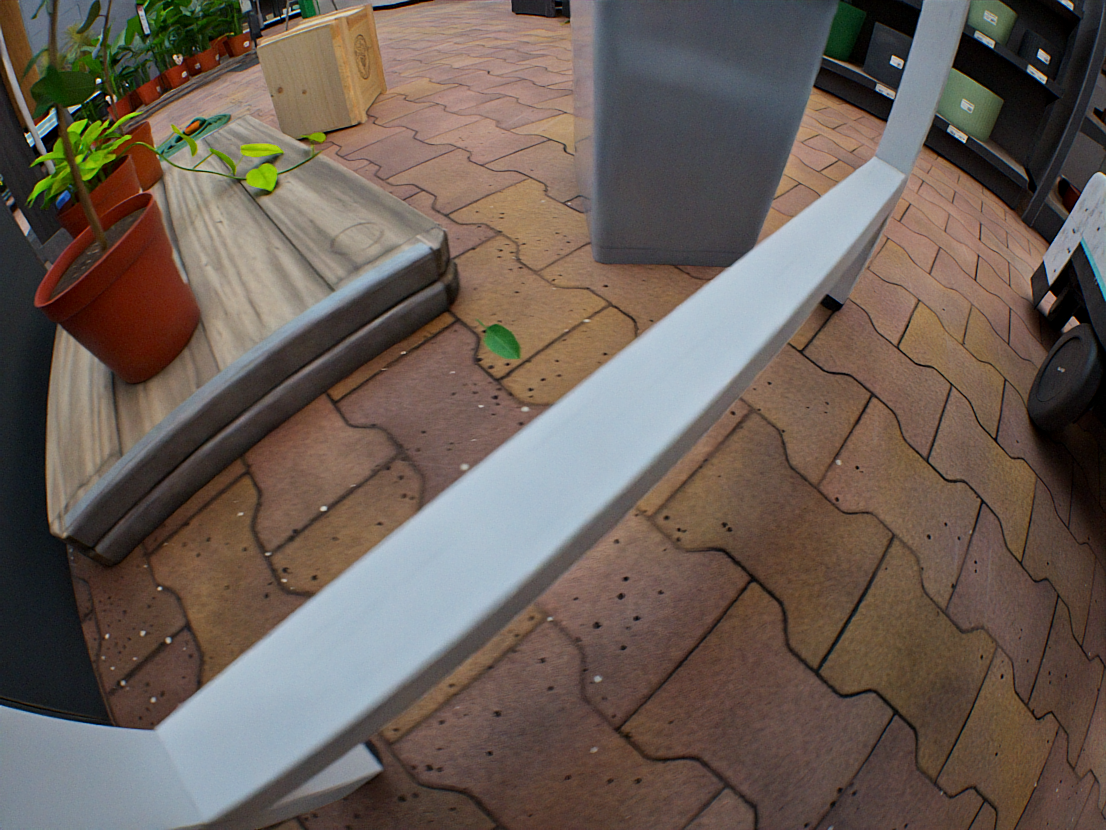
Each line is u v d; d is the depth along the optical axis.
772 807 0.243
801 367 0.465
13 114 0.370
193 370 0.371
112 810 0.054
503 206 0.631
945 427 0.420
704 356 0.185
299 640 0.127
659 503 0.387
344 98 0.804
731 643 0.321
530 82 1.001
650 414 0.170
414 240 0.454
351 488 0.397
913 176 0.831
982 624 0.294
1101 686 0.196
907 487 0.383
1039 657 0.255
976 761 0.219
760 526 0.372
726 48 0.301
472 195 0.653
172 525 0.372
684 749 0.278
